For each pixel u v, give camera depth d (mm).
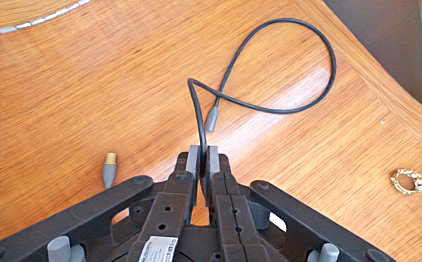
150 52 256
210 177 123
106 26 258
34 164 220
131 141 232
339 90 264
